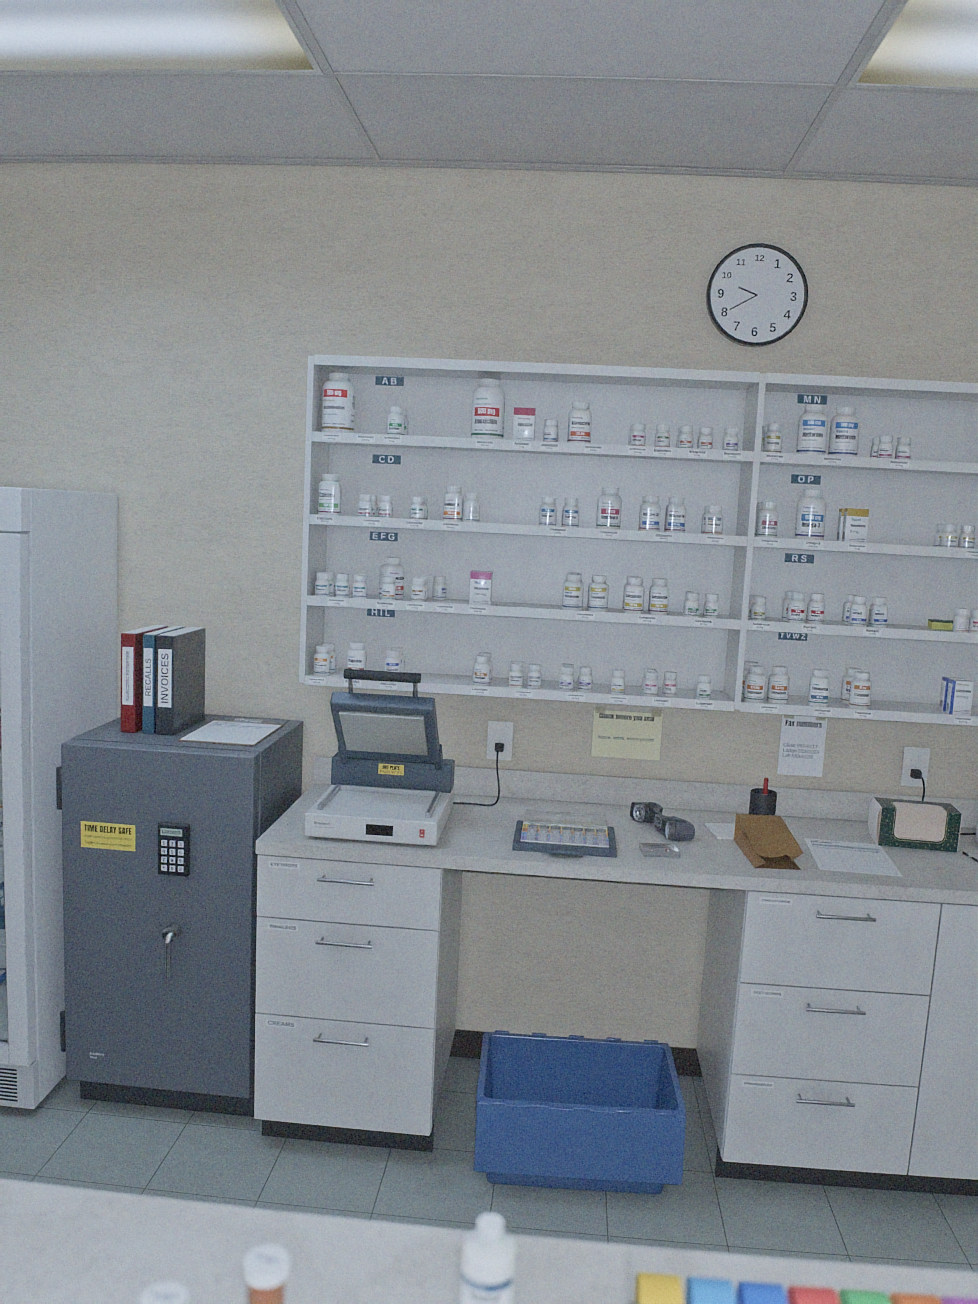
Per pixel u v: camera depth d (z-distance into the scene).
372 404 3.182
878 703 3.109
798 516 2.959
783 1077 2.713
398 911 2.731
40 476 3.293
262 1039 2.807
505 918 3.356
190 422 3.234
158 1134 2.904
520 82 2.460
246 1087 2.931
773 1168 2.824
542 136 2.807
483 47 2.283
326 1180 2.745
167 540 3.287
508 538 3.201
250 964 2.885
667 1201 2.726
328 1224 1.258
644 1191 2.748
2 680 2.756
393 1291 1.152
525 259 3.096
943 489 3.083
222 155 3.074
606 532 2.952
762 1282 1.082
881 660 3.159
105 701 3.275
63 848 2.883
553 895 3.334
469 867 2.689
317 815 2.745
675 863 2.716
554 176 3.059
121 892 2.886
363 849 2.705
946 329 3.027
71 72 2.477
